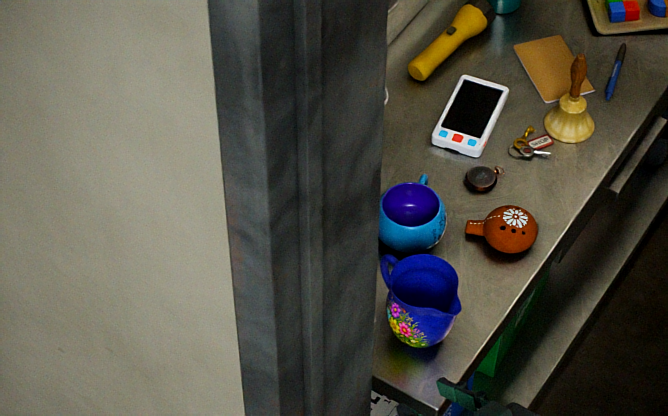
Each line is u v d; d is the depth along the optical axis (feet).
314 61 3.857
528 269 6.806
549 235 6.939
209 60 3.793
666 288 10.372
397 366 6.451
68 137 4.558
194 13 3.685
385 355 6.490
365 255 5.085
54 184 4.852
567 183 7.154
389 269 6.806
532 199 7.086
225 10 3.598
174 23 3.769
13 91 4.567
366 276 5.202
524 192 7.116
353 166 4.583
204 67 3.829
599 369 9.918
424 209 7.001
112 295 5.196
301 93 3.924
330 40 3.983
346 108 4.311
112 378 5.761
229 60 3.739
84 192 4.758
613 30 7.838
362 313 5.360
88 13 3.983
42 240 5.232
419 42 7.807
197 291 4.766
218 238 4.431
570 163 7.241
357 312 5.302
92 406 6.129
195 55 3.815
